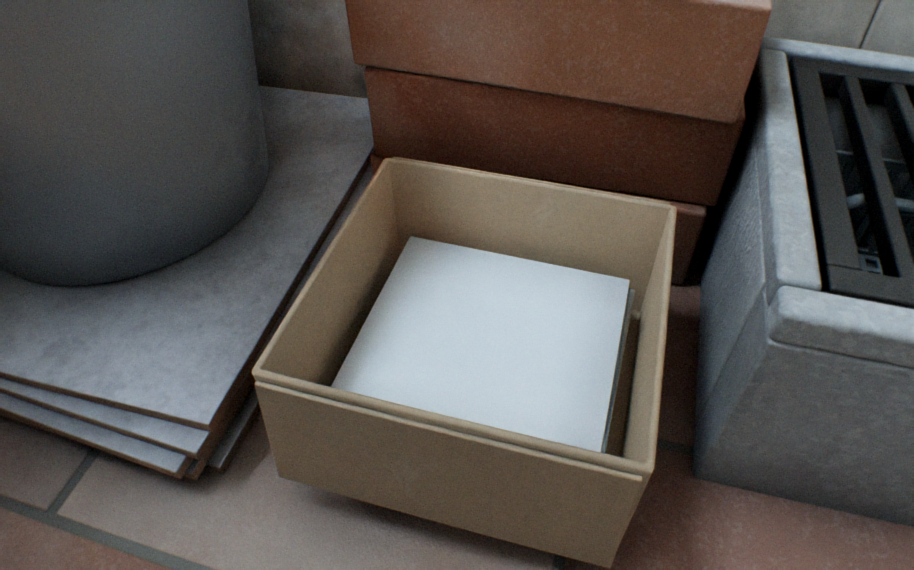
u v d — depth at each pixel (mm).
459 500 298
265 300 394
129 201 363
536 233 413
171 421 343
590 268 422
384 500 317
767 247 294
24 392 357
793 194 304
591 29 344
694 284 465
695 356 418
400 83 407
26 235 360
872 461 303
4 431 380
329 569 325
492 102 400
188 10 326
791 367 273
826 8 447
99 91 310
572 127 398
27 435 378
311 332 340
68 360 362
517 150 421
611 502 268
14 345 370
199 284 404
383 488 310
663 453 369
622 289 397
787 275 267
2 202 338
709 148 384
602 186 425
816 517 340
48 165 324
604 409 336
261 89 573
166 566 326
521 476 274
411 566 326
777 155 327
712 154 387
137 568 324
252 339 373
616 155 405
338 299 368
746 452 327
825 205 301
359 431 287
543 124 402
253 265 416
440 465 286
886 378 261
